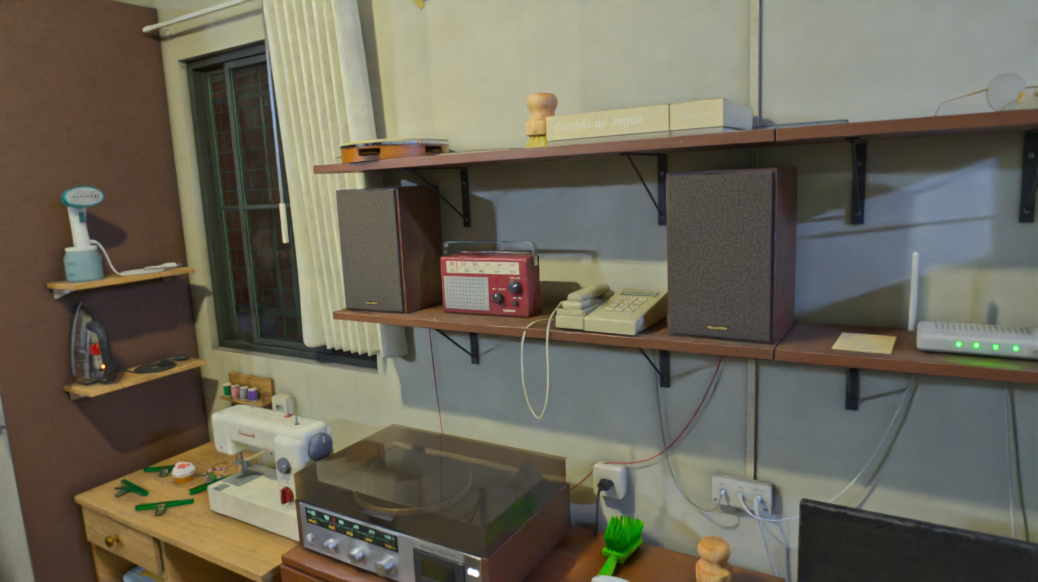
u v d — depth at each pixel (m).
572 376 1.572
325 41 1.685
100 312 2.076
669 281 1.193
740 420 1.375
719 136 1.059
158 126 2.213
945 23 1.085
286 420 1.734
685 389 1.428
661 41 1.336
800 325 1.241
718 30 1.276
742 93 1.271
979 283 1.118
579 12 1.418
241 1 1.863
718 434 1.405
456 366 1.755
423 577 1.334
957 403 1.164
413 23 1.651
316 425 1.698
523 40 1.499
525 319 1.421
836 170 1.207
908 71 1.124
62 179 1.965
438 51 1.625
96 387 1.953
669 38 1.327
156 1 2.186
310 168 1.802
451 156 1.341
